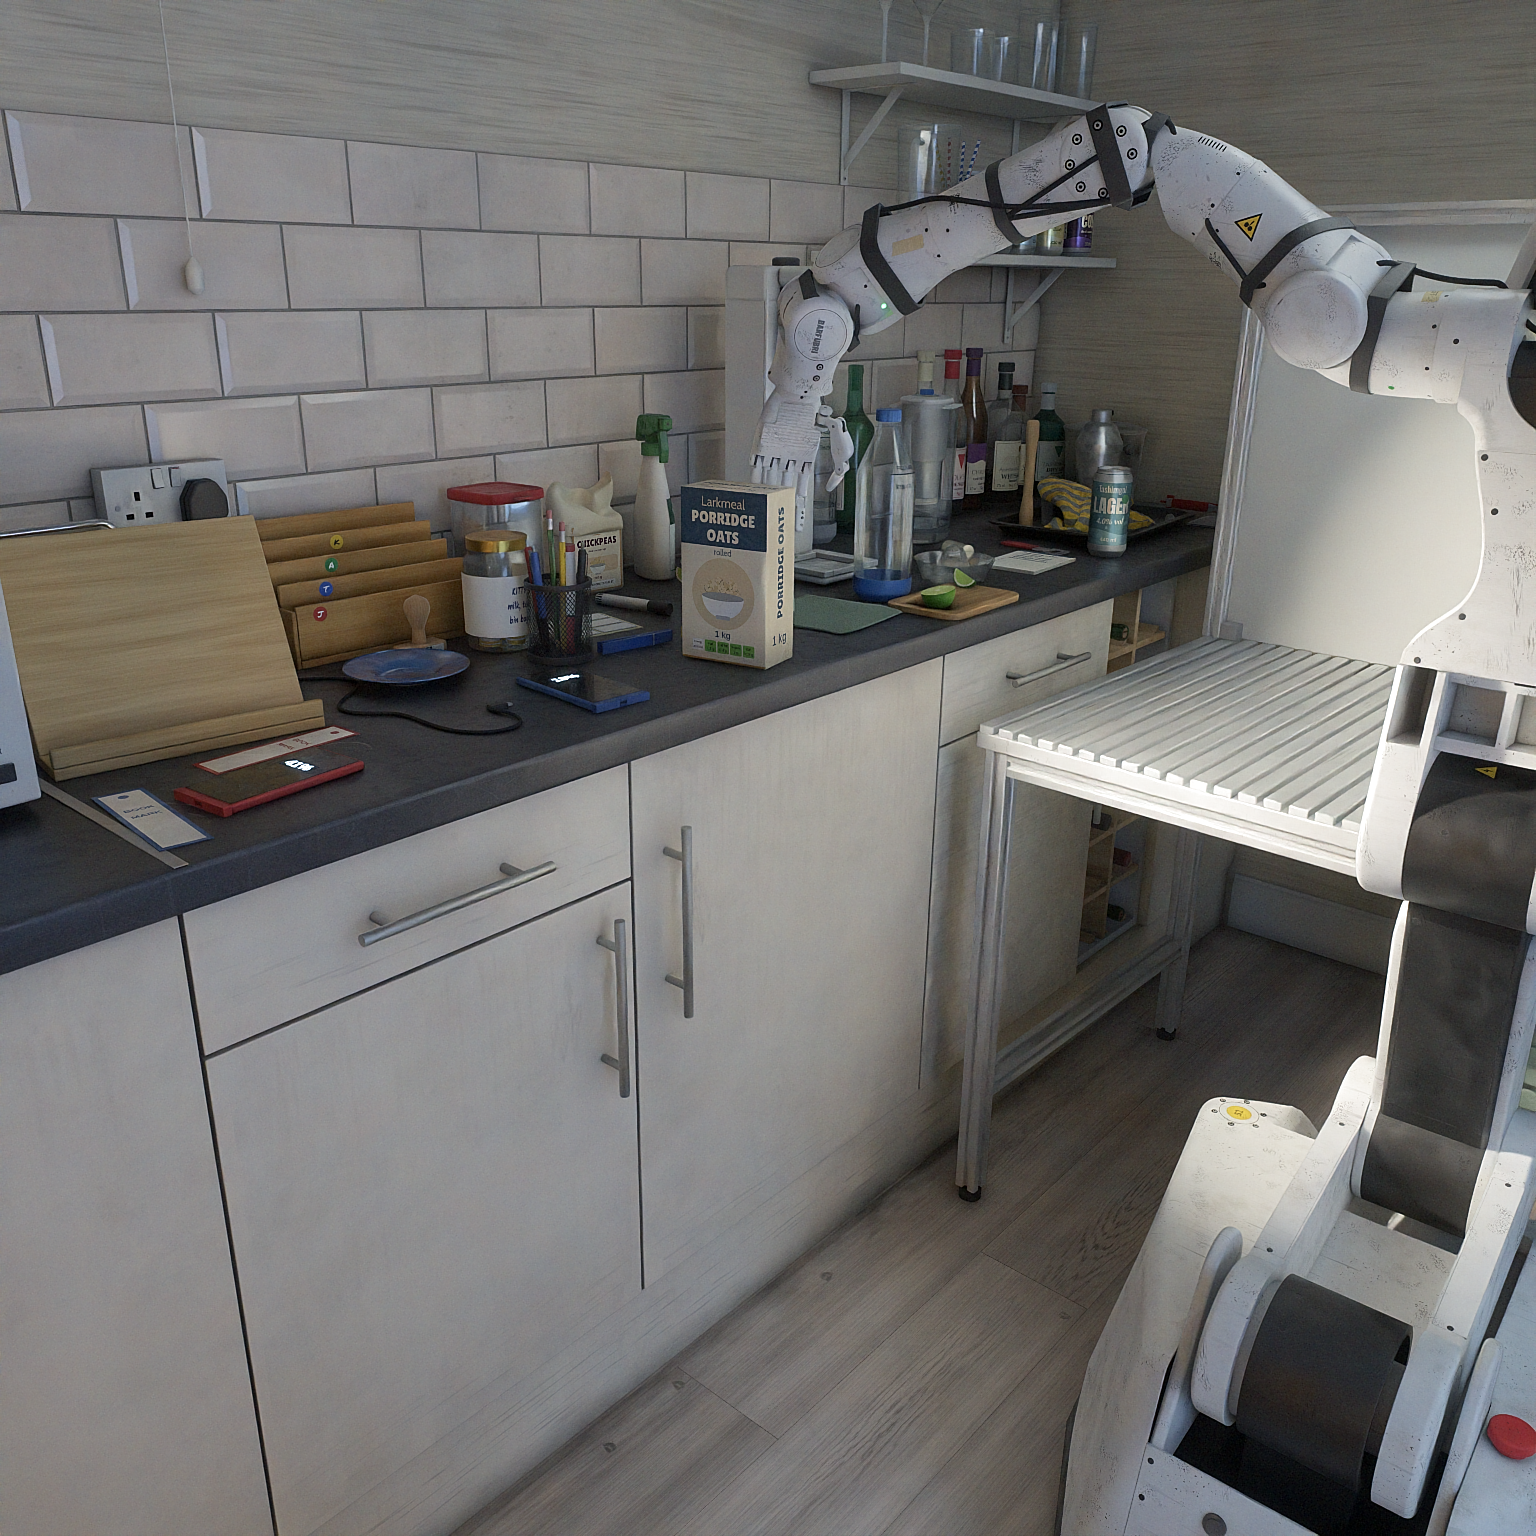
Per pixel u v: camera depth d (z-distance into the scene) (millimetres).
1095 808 2284
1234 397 2171
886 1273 1944
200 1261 1185
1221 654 2196
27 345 1444
